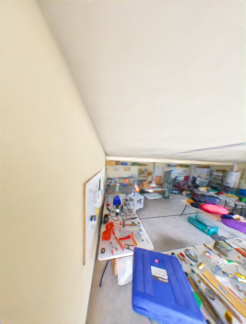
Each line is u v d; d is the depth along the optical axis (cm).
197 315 42.7
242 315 56.2
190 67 27.1
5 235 13.0
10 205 13.5
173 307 44.9
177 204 320.9
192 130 74.3
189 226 205.5
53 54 21.7
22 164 15.1
